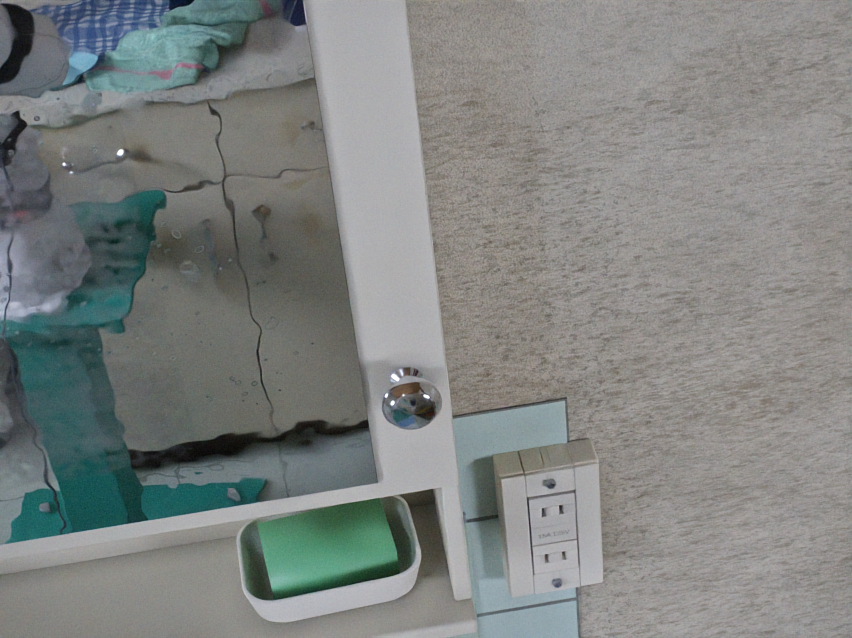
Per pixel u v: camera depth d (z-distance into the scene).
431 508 1.103
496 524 1.141
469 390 1.068
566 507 1.102
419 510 1.103
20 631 1.045
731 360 1.084
